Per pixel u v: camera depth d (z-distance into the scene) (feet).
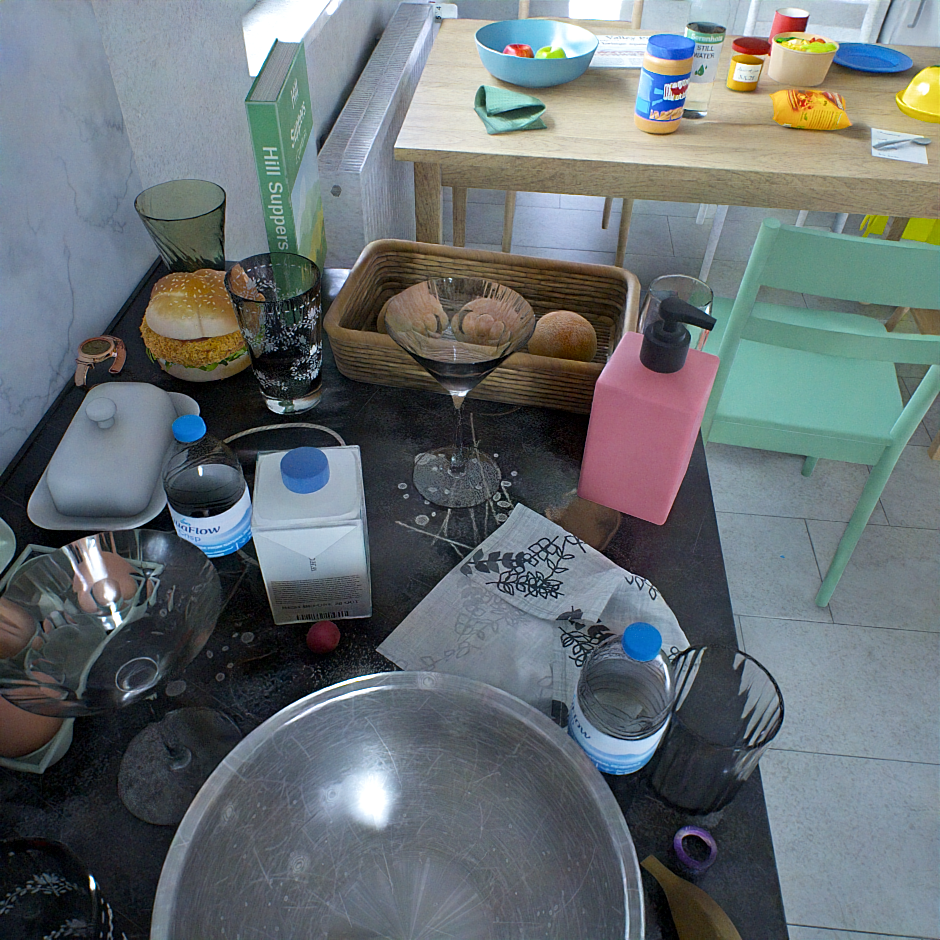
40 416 2.386
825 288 3.970
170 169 3.213
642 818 1.610
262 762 1.372
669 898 1.446
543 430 2.435
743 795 1.650
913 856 4.443
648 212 9.779
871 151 5.286
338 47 5.717
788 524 6.187
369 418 2.451
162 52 3.064
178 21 3.177
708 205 9.956
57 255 2.405
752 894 1.515
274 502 1.702
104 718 1.730
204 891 1.272
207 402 2.483
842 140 5.402
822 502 6.364
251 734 1.352
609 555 2.094
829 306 8.398
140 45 2.891
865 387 5.033
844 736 4.942
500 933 1.440
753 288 4.092
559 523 2.165
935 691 5.184
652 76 5.142
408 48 6.498
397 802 1.540
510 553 2.075
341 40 5.786
